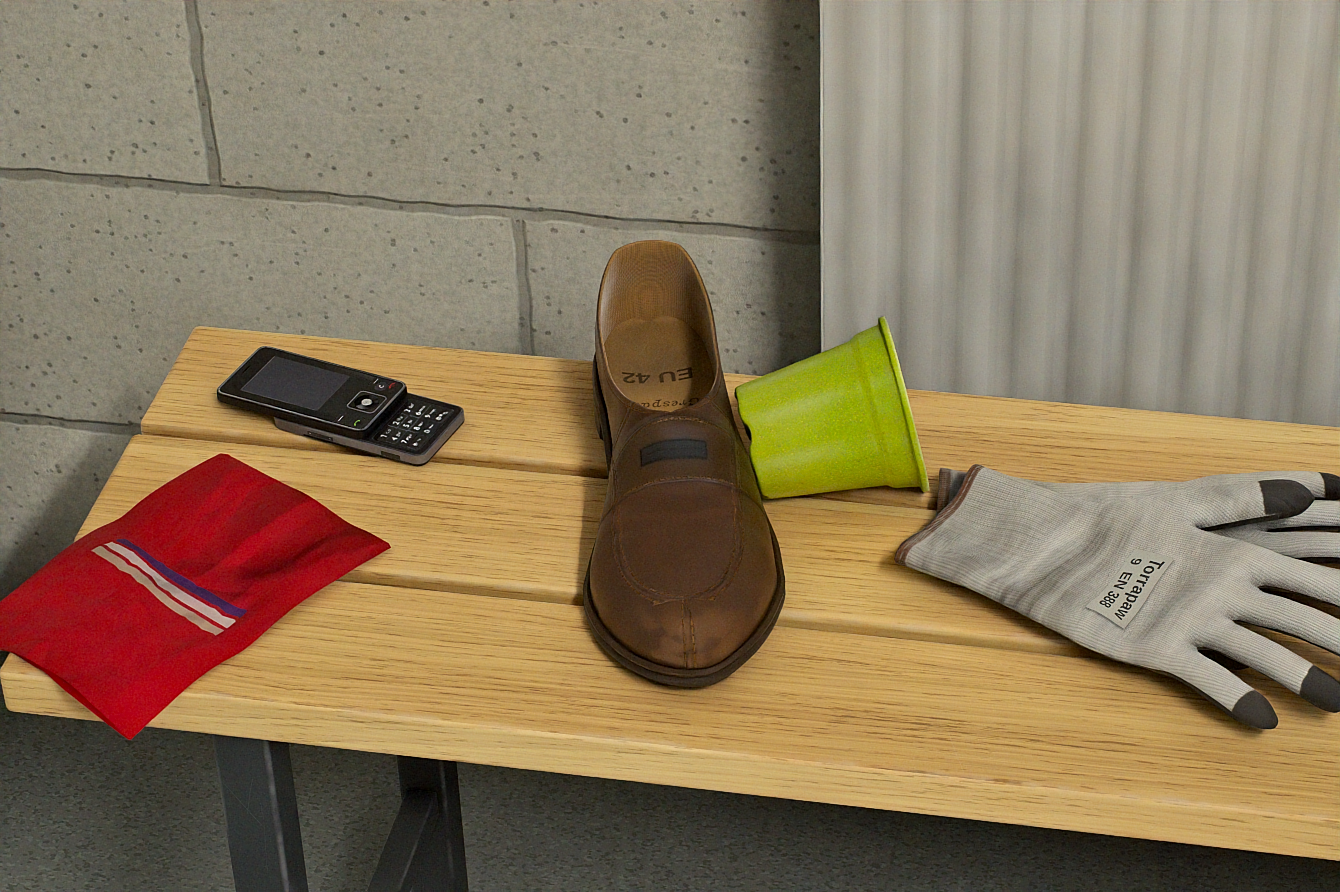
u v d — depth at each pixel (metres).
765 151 1.927
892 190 1.813
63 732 2.206
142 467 1.695
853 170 1.804
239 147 2.003
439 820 1.953
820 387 1.612
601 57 1.911
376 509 1.658
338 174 2.000
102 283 2.089
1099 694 1.521
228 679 1.550
